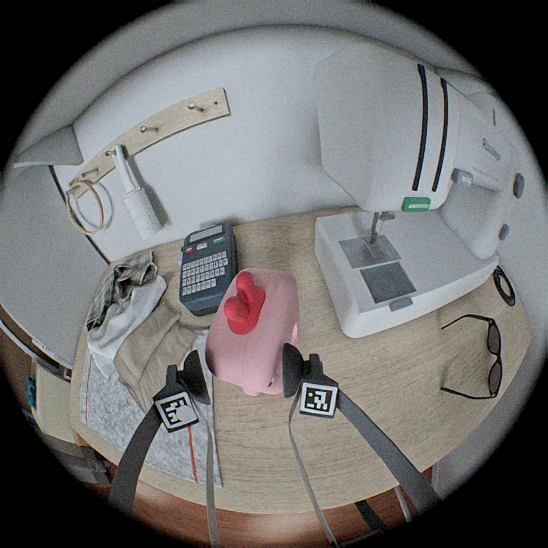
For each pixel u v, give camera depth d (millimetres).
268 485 100
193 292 252
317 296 269
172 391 66
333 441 134
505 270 198
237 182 357
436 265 174
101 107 131
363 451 114
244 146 299
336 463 111
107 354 208
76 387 170
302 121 267
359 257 205
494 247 138
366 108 63
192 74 161
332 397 72
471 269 154
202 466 116
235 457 131
